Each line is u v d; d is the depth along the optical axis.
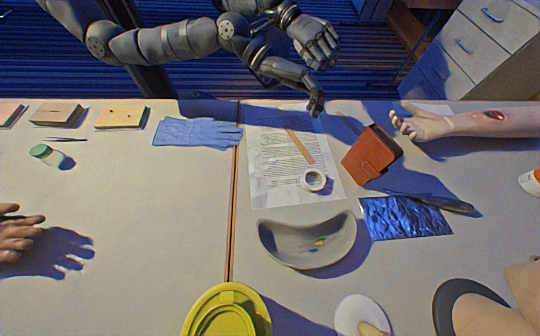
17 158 0.488
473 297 0.354
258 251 0.405
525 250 0.433
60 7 0.390
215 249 0.403
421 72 1.465
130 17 0.771
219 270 0.384
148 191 0.460
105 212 0.431
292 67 0.366
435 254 0.419
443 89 1.292
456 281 0.382
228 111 0.606
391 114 0.517
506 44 0.962
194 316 0.240
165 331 0.334
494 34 1.010
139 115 0.560
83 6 0.412
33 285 0.357
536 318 0.243
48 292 0.353
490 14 1.000
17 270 0.368
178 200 0.453
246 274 0.383
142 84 0.965
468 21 1.133
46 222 0.414
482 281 0.397
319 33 0.417
